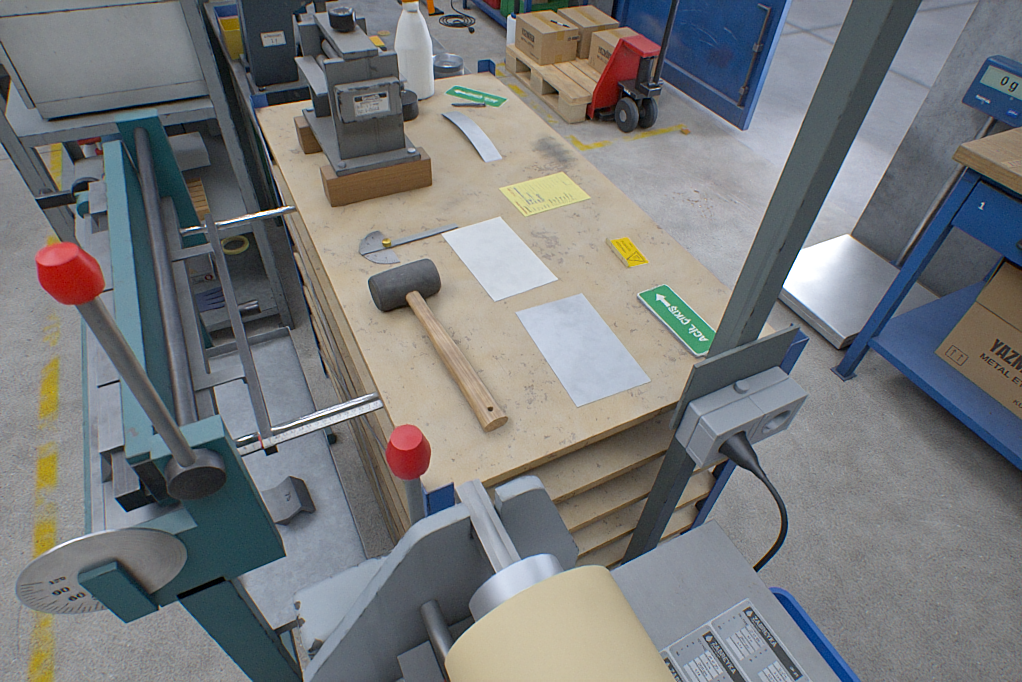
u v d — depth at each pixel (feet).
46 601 2.032
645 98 10.491
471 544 1.471
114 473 2.138
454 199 3.770
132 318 2.378
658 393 2.741
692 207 9.146
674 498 3.146
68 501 5.404
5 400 6.141
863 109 1.648
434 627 1.542
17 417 6.004
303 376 4.489
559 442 2.532
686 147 10.449
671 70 11.869
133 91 4.858
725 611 2.073
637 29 12.586
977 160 4.853
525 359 2.853
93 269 1.304
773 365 2.509
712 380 2.333
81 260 1.279
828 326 7.068
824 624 4.929
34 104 4.645
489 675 1.108
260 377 4.465
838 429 6.325
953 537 5.518
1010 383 5.666
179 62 4.868
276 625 3.267
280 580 3.436
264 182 8.383
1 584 4.879
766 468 5.952
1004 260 5.457
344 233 3.479
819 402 6.571
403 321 2.996
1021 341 5.476
